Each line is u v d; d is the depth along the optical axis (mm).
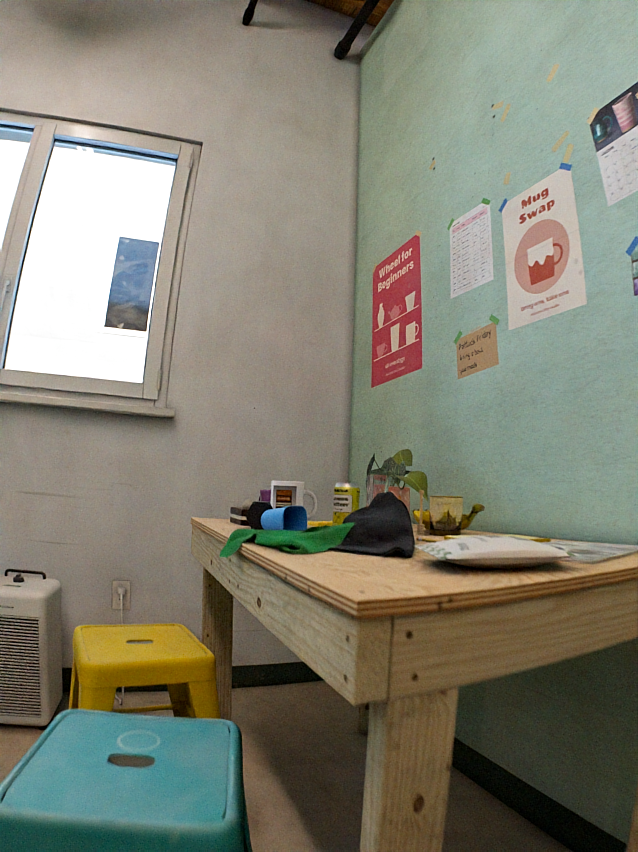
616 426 988
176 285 2018
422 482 1349
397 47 2093
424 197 1800
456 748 1317
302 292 2219
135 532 1832
